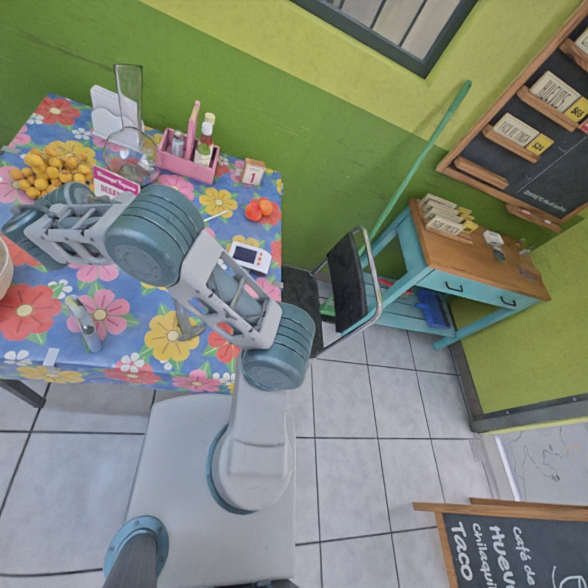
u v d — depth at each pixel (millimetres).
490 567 1211
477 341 2063
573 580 1008
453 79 1010
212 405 587
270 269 941
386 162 1274
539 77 989
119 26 865
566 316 1602
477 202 1478
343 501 1408
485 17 874
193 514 494
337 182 1356
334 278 1178
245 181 1068
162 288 769
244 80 994
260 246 969
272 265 952
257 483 488
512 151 1172
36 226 393
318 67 969
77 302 587
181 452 528
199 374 706
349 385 1725
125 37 887
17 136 805
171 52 922
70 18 847
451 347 2239
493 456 1906
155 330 713
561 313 1626
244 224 986
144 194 357
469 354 2103
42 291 653
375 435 1640
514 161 1256
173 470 511
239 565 487
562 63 956
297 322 498
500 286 1407
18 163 770
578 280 1580
